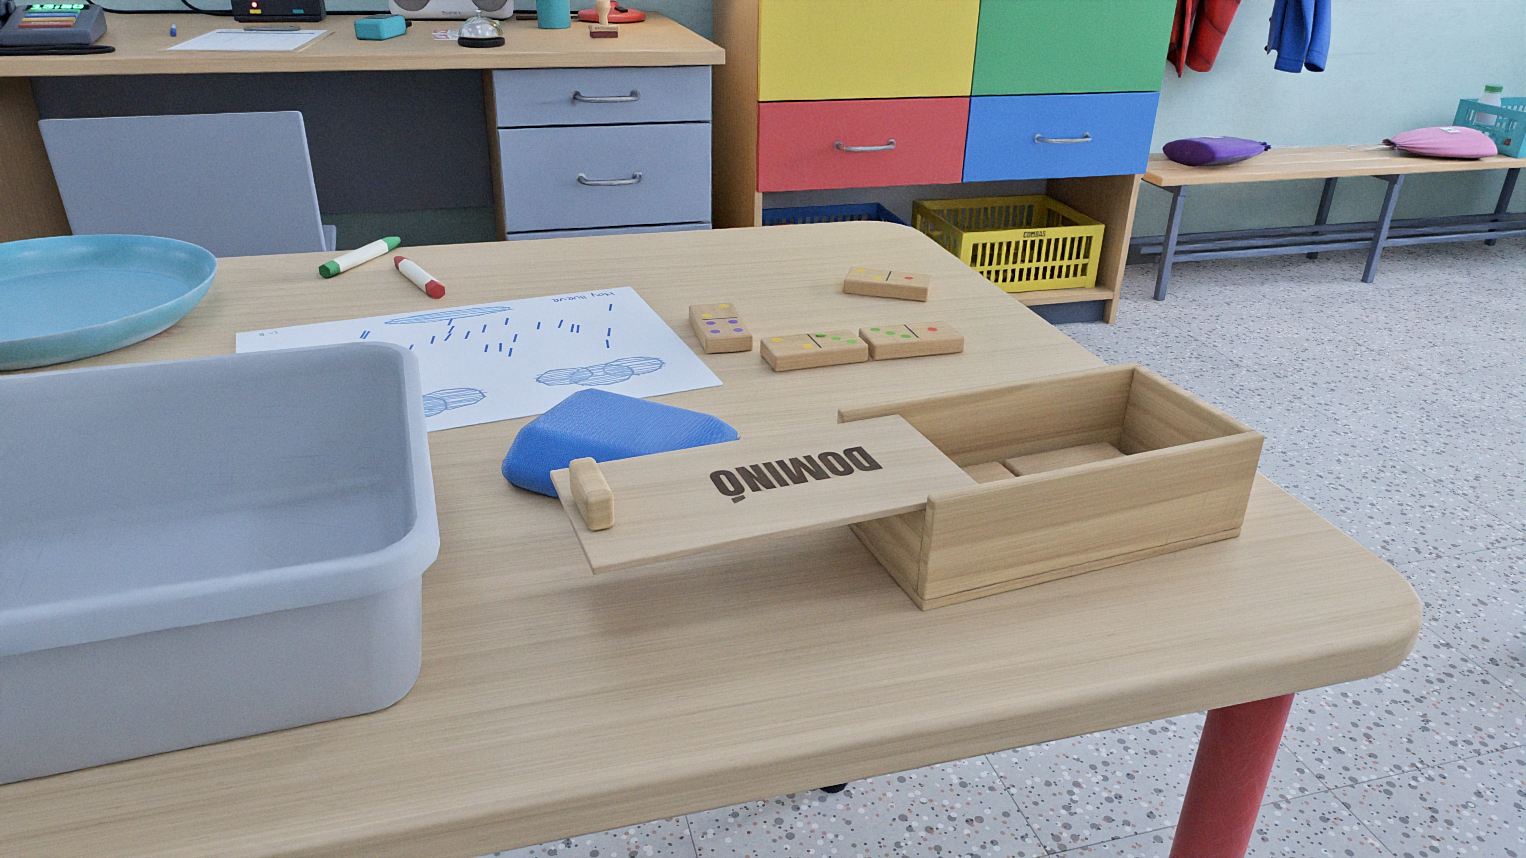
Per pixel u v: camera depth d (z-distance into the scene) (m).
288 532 0.535
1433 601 1.732
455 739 0.413
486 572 0.513
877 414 0.552
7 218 2.066
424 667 0.450
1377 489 2.061
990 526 0.486
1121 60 2.485
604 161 2.053
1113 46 2.464
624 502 0.468
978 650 0.469
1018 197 2.991
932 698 0.440
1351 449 2.210
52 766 0.386
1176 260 2.994
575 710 0.429
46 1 2.257
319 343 0.760
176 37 1.968
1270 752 0.558
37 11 1.886
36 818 0.374
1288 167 2.960
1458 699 1.518
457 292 0.864
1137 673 0.458
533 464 0.573
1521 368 2.623
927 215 2.834
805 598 0.501
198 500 0.554
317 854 0.369
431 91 2.469
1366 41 3.195
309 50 1.858
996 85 2.426
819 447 0.519
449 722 0.421
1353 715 1.483
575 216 2.084
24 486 0.525
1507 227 3.404
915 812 1.307
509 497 0.577
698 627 0.479
